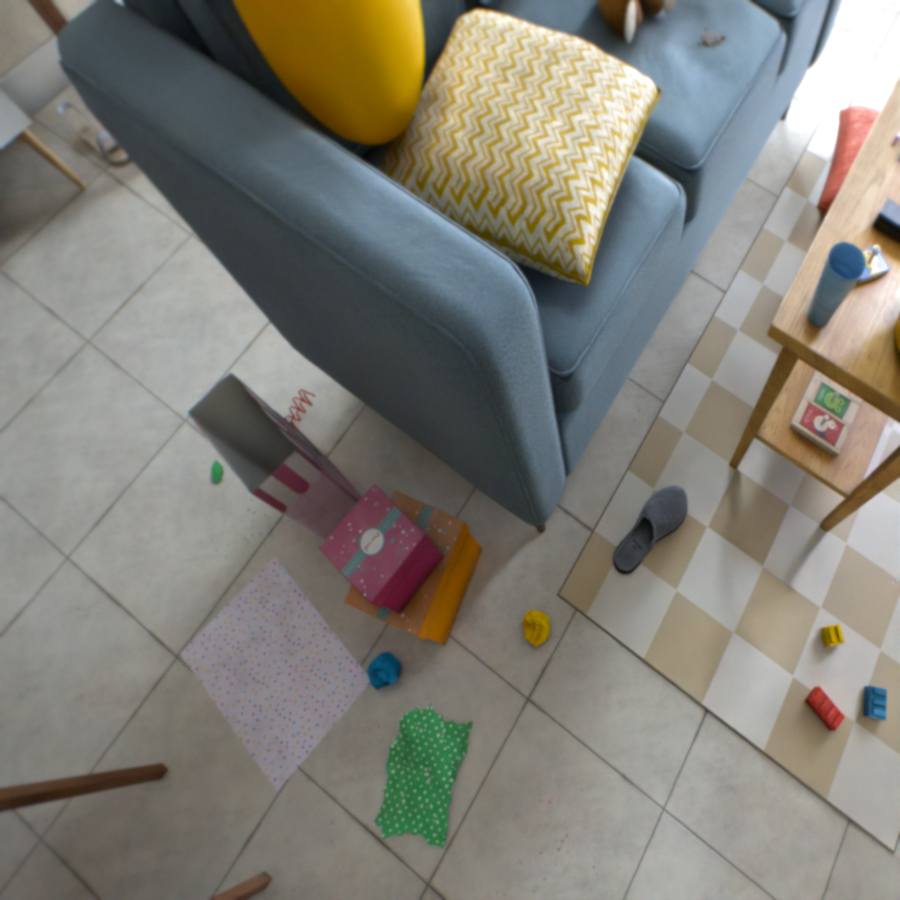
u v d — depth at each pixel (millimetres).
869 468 1087
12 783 870
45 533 988
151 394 1077
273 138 480
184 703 915
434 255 450
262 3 427
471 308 439
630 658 966
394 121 539
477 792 894
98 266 1158
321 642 952
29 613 947
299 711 918
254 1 428
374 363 629
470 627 971
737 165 991
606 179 600
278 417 821
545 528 1026
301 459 746
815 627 990
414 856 864
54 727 896
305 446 834
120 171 1233
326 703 924
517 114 569
